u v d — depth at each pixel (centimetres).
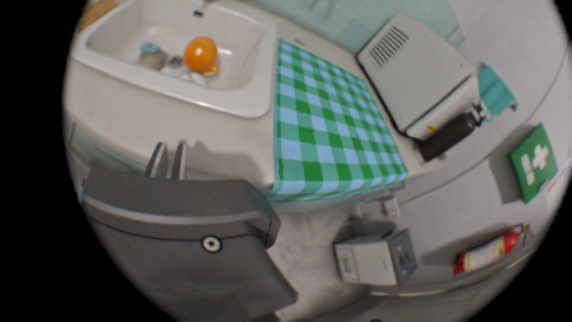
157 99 12.2
